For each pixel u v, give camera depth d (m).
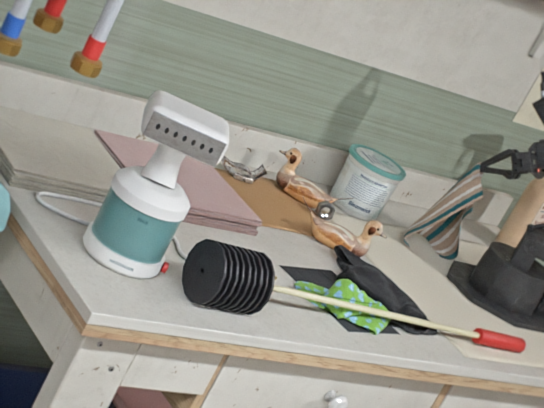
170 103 1.931
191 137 1.909
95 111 2.436
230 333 1.992
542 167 2.584
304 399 2.189
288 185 2.609
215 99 2.584
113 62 2.438
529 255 2.586
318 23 2.605
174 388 2.039
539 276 2.604
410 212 2.887
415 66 2.775
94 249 1.989
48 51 2.365
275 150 2.676
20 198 2.061
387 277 2.407
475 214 3.039
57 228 2.029
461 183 2.639
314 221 2.470
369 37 2.681
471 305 2.560
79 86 2.395
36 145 2.198
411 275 2.551
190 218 2.276
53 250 1.960
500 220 3.089
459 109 2.894
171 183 1.985
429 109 2.854
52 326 1.972
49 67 2.382
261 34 2.557
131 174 1.977
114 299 1.914
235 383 2.096
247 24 2.530
